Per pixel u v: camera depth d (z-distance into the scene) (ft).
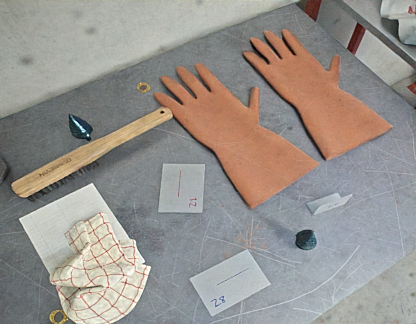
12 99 2.104
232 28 2.451
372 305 4.335
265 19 2.505
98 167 1.965
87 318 1.569
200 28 2.448
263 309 1.705
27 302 1.660
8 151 1.976
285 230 1.873
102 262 1.714
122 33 2.133
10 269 1.717
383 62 4.761
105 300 1.584
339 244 1.857
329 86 2.239
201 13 2.337
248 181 1.917
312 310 1.715
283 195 1.955
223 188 1.953
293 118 2.169
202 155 2.030
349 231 1.890
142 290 1.702
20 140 2.008
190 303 1.698
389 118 2.207
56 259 1.747
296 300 1.730
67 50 2.026
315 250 1.837
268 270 1.782
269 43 2.411
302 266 1.799
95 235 1.755
